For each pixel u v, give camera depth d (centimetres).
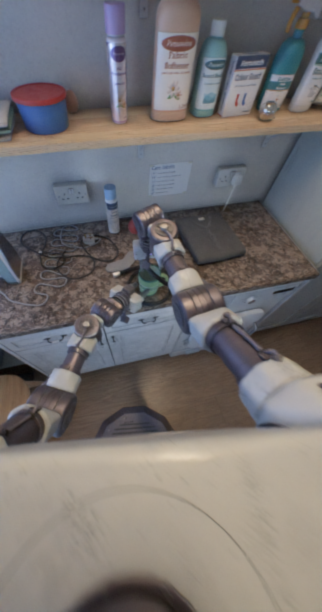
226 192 117.6
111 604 7.8
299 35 62.9
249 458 10.6
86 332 56.5
